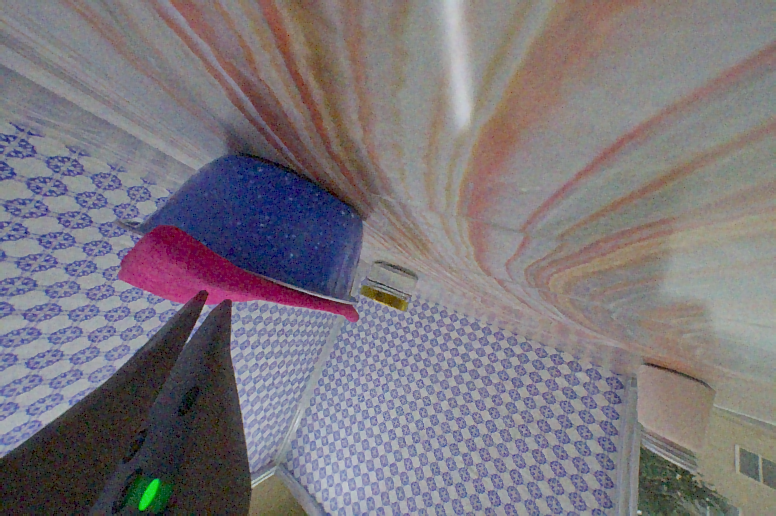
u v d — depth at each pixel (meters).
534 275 0.189
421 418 1.086
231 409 0.094
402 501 1.030
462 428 1.021
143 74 0.123
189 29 0.083
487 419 1.000
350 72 0.072
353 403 1.218
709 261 0.100
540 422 0.943
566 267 0.152
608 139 0.064
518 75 0.057
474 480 0.965
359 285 1.425
